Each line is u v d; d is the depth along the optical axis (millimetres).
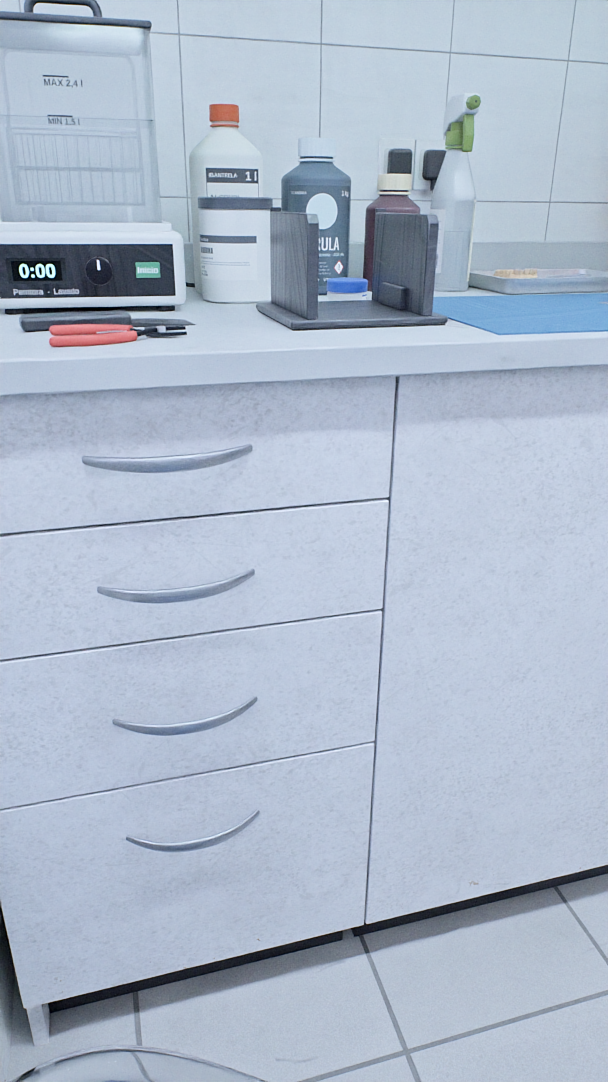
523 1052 969
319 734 867
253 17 1030
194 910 923
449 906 1151
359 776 910
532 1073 946
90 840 837
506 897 1181
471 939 1118
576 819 1057
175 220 1104
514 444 784
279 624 795
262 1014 1011
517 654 902
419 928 1134
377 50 1088
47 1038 970
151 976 948
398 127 1138
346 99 1103
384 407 727
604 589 899
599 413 798
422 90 1126
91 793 816
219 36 1028
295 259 755
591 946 1109
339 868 964
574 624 908
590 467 823
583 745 999
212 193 953
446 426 754
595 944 1113
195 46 1025
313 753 879
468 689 903
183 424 680
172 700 794
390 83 1110
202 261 929
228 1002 1026
